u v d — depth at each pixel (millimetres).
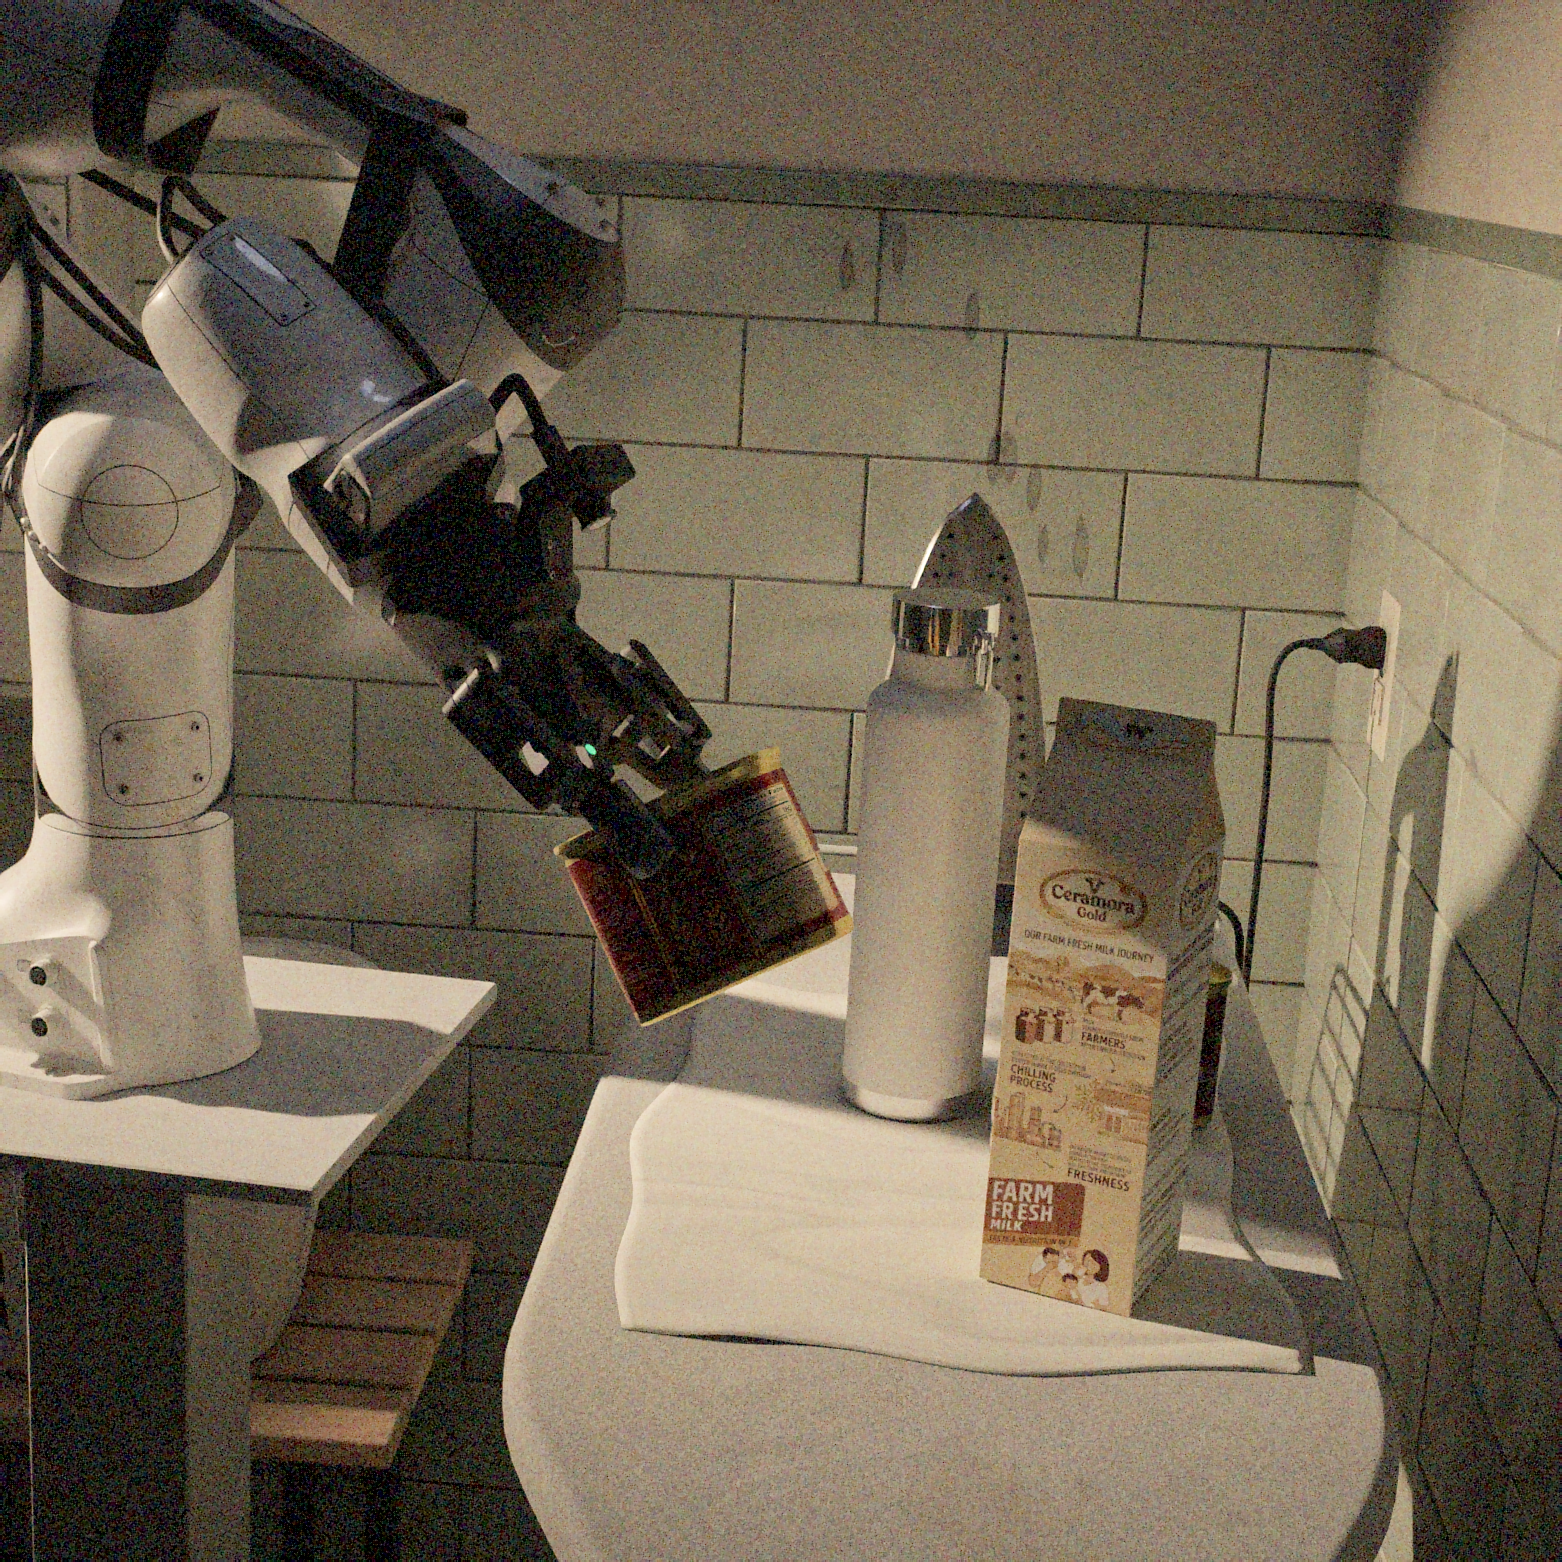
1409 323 1842
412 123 1146
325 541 1071
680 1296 1141
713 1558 938
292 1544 1901
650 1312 1124
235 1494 1608
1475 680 1557
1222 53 1945
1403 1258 1656
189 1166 1347
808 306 2006
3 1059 1455
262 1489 2292
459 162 1147
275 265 1111
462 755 2112
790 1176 1277
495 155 1161
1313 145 1958
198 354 1103
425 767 2117
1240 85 1950
